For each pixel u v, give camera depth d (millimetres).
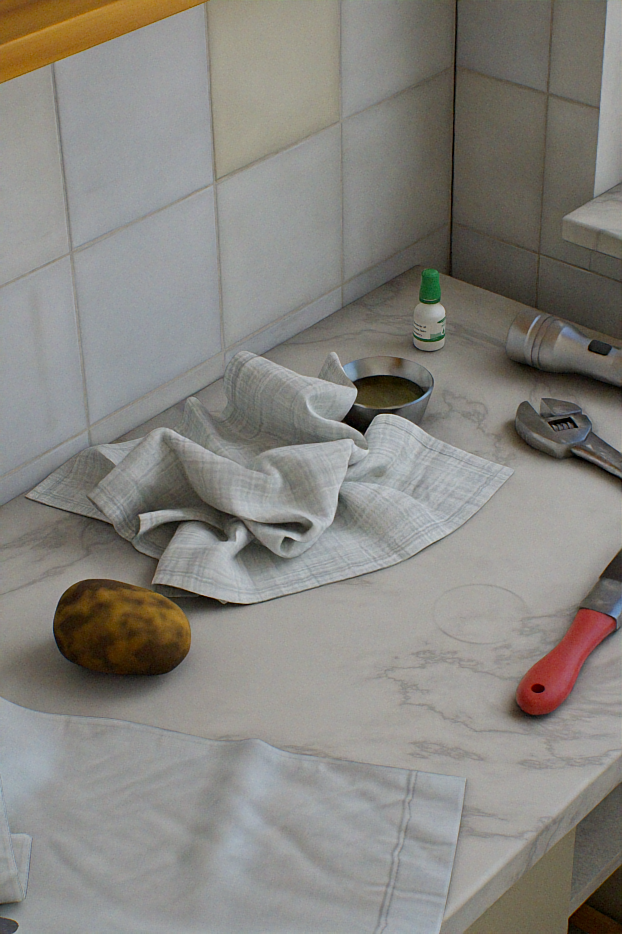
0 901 1048
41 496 1400
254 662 1237
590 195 1602
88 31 1004
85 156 1335
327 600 1290
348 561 1323
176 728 1184
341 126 1548
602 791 1158
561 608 1278
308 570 1317
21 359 1359
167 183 1410
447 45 1620
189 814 1116
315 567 1320
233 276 1510
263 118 1468
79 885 1070
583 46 1540
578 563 1320
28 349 1360
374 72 1555
